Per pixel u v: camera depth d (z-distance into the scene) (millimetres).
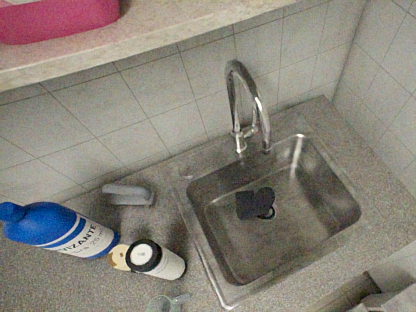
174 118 741
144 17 311
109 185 670
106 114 627
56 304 625
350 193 753
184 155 811
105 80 560
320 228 884
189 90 686
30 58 277
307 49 771
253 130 772
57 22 279
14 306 625
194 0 326
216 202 926
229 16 328
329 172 807
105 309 619
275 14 626
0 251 681
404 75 727
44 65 279
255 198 922
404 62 710
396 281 1282
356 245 686
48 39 290
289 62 779
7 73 272
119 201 702
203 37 585
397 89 767
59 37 292
